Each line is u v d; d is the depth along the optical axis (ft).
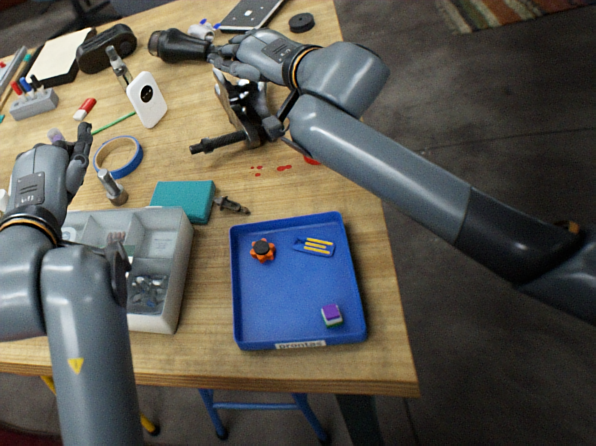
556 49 4.706
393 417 3.155
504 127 4.314
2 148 3.414
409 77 5.320
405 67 5.459
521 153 4.071
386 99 5.254
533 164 3.963
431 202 1.427
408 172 1.473
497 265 1.340
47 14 12.673
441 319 3.439
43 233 1.408
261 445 3.398
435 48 5.441
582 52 4.582
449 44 5.379
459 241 1.398
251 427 3.523
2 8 14.859
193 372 1.637
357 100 1.630
